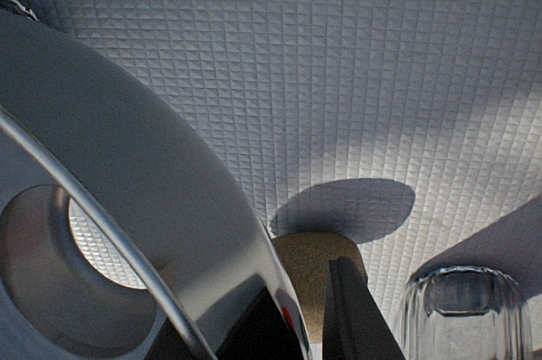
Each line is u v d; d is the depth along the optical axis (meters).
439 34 0.236
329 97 0.265
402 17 0.232
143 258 0.068
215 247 0.082
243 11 0.236
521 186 0.295
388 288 0.372
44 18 0.246
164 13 0.240
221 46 0.250
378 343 0.079
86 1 0.238
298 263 0.311
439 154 0.284
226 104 0.273
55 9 0.242
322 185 0.308
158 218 0.077
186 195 0.082
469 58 0.243
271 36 0.244
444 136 0.276
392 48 0.243
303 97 0.266
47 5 0.241
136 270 0.069
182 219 0.080
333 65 0.252
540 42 0.233
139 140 0.082
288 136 0.285
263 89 0.265
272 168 0.302
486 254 0.339
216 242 0.082
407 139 0.279
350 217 0.325
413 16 0.231
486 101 0.258
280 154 0.294
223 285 0.080
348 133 0.280
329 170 0.299
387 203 0.314
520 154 0.279
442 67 0.247
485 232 0.324
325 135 0.282
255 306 0.084
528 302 0.373
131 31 0.248
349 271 0.093
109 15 0.242
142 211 0.076
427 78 0.252
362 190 0.308
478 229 0.323
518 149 0.277
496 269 0.349
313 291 0.305
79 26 0.248
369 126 0.276
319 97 0.266
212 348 0.074
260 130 0.283
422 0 0.225
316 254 0.312
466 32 0.234
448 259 0.345
